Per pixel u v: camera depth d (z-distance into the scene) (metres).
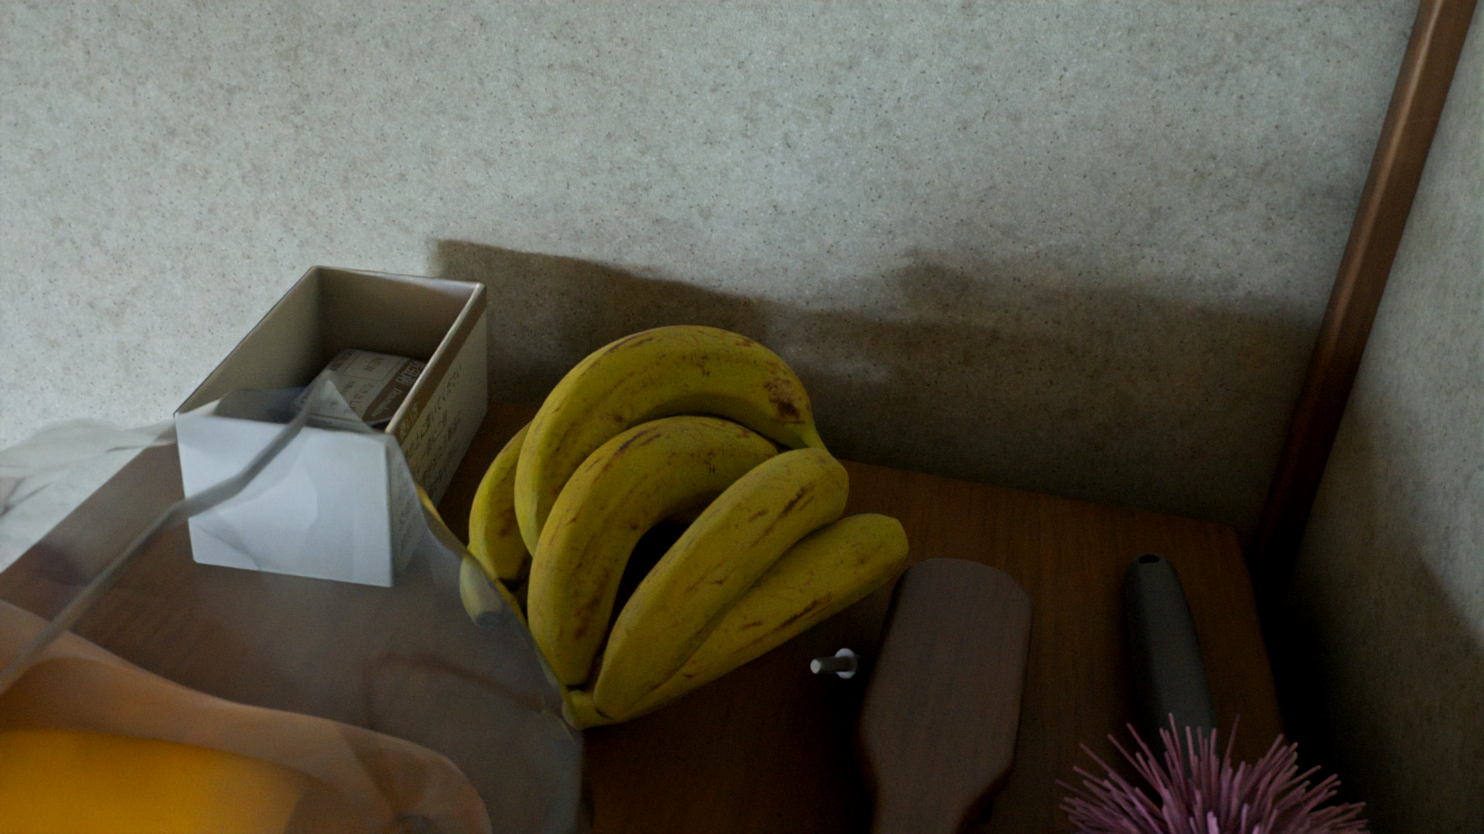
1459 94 0.523
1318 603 0.596
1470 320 0.477
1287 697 0.618
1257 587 0.656
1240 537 0.617
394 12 0.623
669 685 0.441
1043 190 0.603
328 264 0.692
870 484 0.628
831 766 0.464
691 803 0.443
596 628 0.450
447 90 0.636
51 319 0.742
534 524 0.482
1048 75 0.580
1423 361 0.517
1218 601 0.568
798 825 0.439
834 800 0.450
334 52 0.638
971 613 0.489
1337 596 0.572
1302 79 0.560
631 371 0.512
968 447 0.669
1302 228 0.588
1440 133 0.538
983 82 0.586
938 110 0.596
